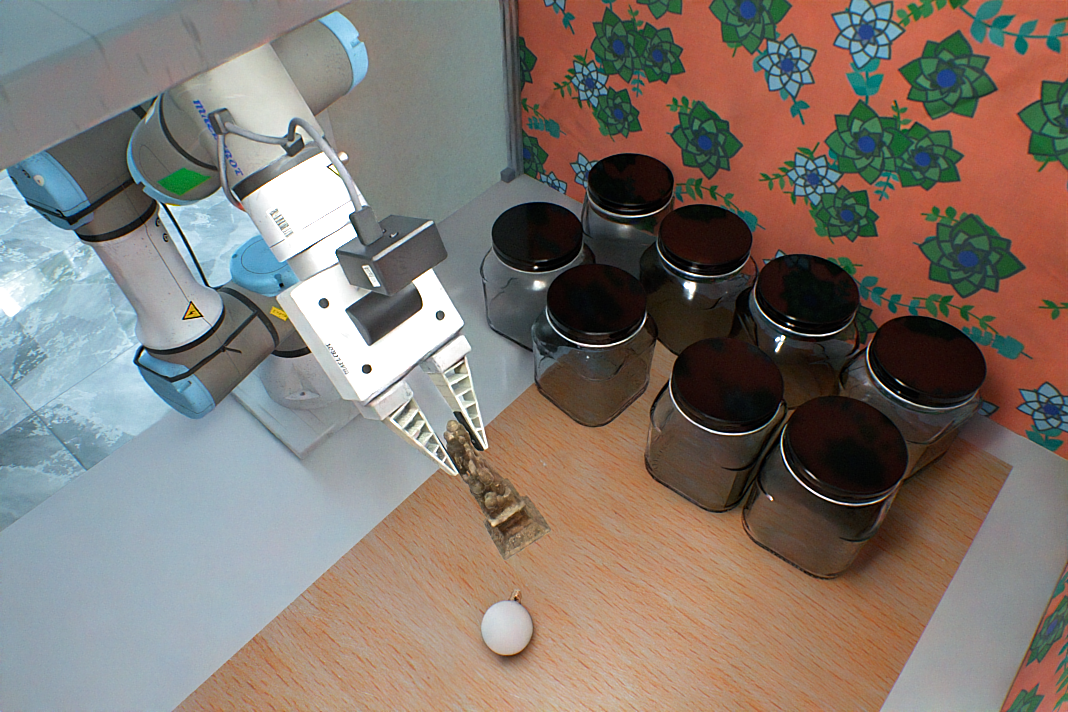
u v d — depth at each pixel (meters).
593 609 0.785
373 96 1.100
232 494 0.889
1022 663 0.732
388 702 0.731
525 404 0.960
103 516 0.875
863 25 0.747
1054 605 0.751
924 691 0.720
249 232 2.592
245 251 0.837
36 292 2.435
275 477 0.902
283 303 0.443
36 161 0.581
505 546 0.503
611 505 0.863
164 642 0.776
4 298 2.422
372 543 0.842
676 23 0.895
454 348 0.481
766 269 0.873
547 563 0.819
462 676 0.745
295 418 0.939
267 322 0.813
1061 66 0.651
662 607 0.783
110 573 0.828
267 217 0.419
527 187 1.250
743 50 0.856
